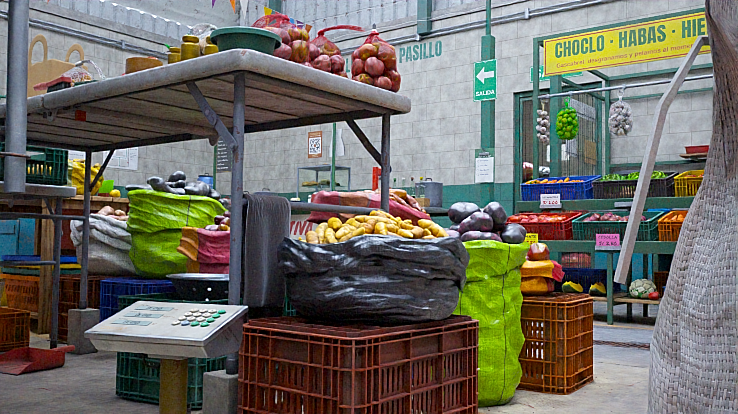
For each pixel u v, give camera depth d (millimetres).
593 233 4702
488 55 5235
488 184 5179
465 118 8210
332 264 1531
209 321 1376
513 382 2236
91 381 2496
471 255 2163
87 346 3102
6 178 1544
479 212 2252
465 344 1734
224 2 10700
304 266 1553
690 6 6741
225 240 2971
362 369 1412
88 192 3172
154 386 2167
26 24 1586
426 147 8525
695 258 284
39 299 3737
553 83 6212
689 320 279
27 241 4807
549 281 2596
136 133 2822
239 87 1685
